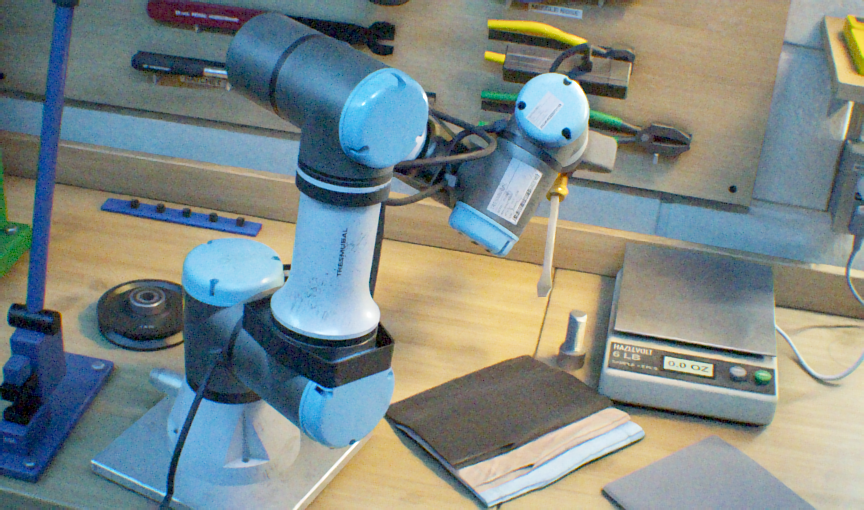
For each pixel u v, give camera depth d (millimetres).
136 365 1377
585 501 1249
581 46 1240
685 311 1451
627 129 1522
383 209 1079
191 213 1658
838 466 1322
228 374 1161
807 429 1375
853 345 1527
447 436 1292
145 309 1416
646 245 1574
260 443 1198
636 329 1411
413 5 1512
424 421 1311
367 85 957
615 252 1601
